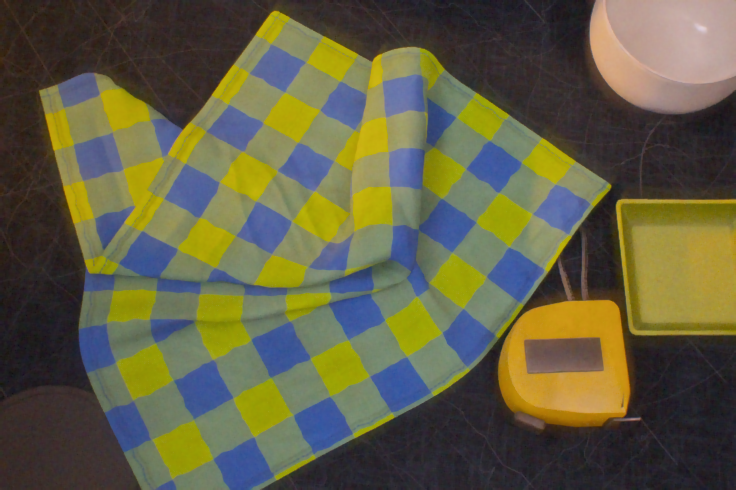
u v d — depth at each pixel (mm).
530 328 722
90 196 769
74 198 769
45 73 800
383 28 824
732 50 812
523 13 837
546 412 710
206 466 716
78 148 781
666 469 735
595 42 783
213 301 741
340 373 740
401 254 739
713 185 802
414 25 827
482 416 738
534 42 829
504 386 726
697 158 808
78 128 785
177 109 794
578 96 816
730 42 815
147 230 758
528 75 819
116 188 771
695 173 804
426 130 773
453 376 743
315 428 727
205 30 815
